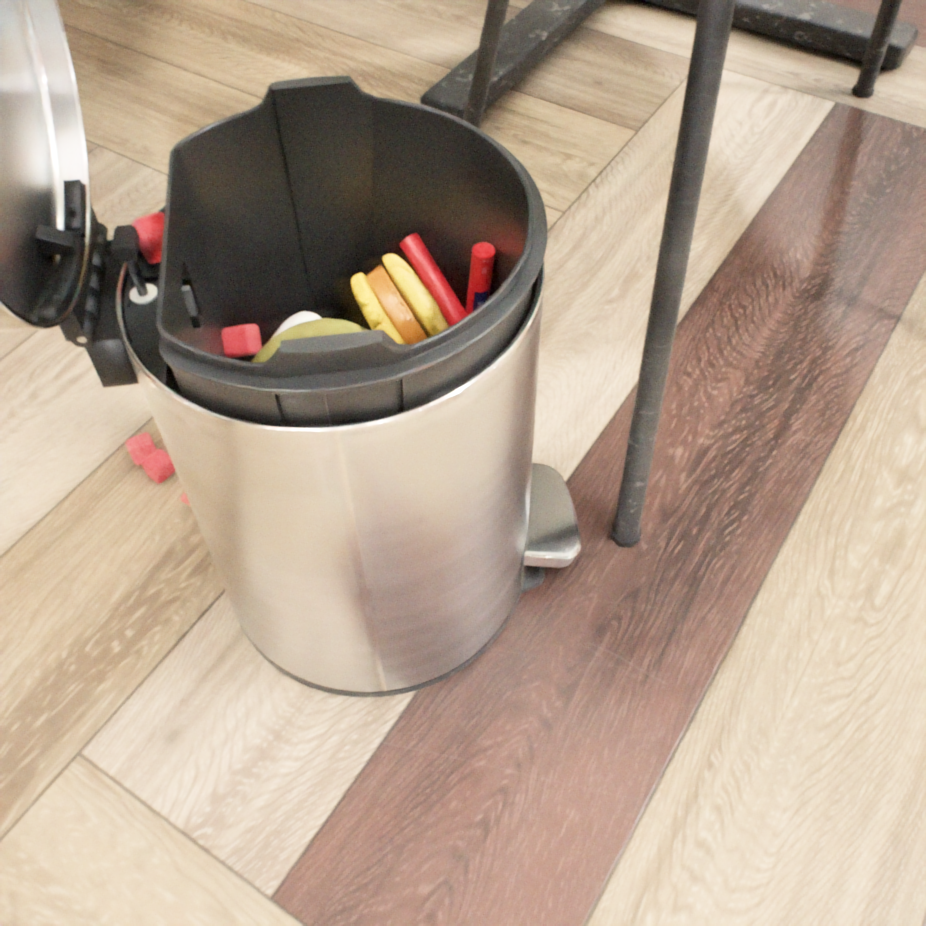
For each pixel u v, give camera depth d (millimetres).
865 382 751
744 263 840
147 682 609
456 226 525
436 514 462
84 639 629
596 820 550
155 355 427
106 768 576
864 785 558
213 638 627
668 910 519
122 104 1020
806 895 522
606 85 1019
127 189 928
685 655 611
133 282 461
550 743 578
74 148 458
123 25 1123
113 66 1068
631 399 746
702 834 543
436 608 531
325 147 507
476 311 390
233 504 455
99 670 615
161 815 557
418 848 542
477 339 389
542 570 646
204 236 510
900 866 530
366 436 400
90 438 735
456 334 389
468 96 881
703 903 521
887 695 592
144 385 431
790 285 821
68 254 432
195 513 517
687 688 598
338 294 588
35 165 436
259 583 514
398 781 566
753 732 579
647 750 574
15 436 738
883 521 670
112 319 436
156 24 1123
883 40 929
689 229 540
